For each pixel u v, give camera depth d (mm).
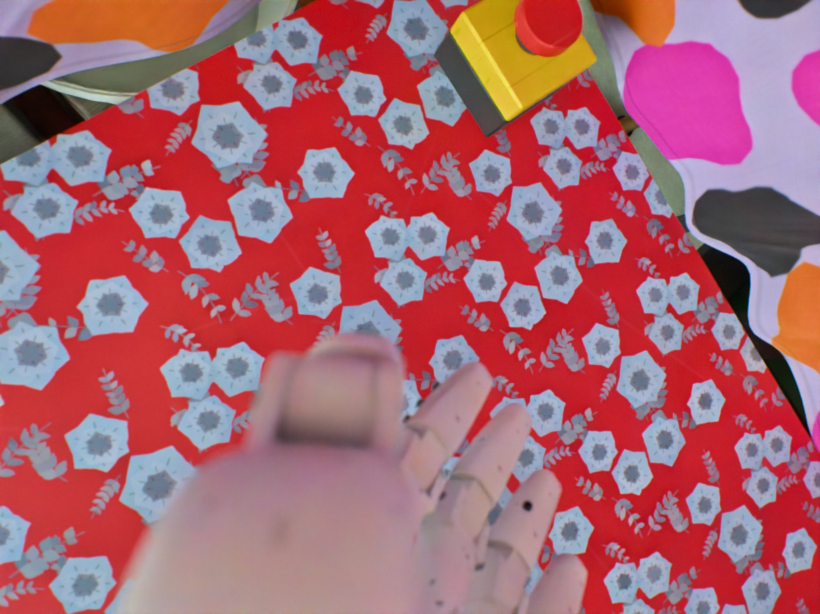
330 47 374
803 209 365
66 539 316
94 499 321
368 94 380
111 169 332
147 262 335
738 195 402
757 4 322
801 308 419
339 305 367
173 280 339
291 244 360
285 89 364
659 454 431
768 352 502
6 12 261
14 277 315
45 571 312
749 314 461
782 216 380
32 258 318
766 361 605
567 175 421
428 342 383
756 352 463
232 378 345
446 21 399
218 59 353
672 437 435
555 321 411
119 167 334
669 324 440
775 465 462
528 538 151
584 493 410
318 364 61
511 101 355
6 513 308
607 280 426
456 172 395
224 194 350
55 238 322
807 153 353
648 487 426
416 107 389
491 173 403
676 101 403
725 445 449
